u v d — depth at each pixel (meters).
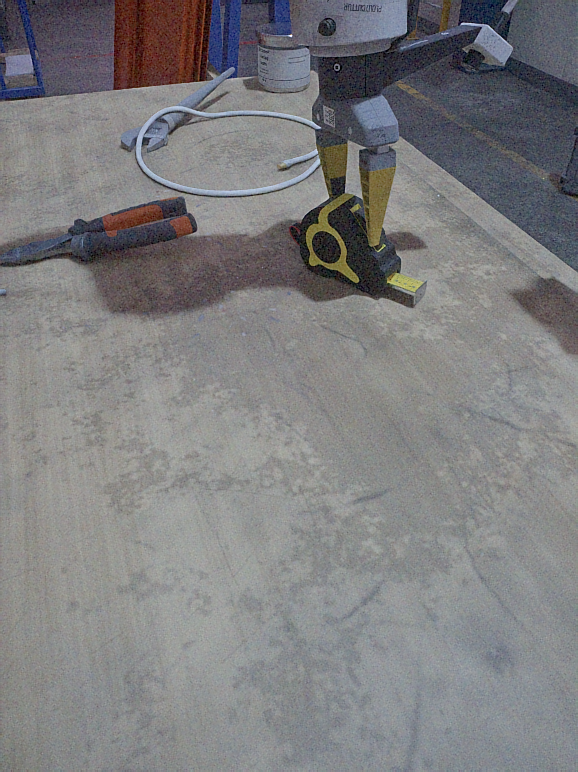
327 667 0.312
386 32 0.435
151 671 0.310
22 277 0.582
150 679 0.307
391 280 0.555
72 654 0.316
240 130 0.872
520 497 0.392
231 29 1.103
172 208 0.639
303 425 0.439
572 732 0.289
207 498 0.390
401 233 0.650
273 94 0.993
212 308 0.546
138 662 0.313
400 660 0.314
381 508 0.385
